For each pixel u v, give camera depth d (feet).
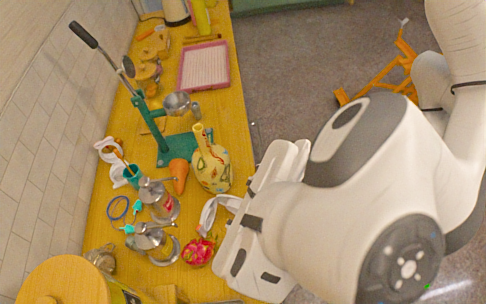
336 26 9.880
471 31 0.802
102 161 3.538
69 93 3.071
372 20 9.908
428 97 2.155
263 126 7.476
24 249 2.028
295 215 0.712
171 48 4.870
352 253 0.507
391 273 0.490
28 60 2.423
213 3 5.629
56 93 2.818
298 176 1.108
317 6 10.939
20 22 2.310
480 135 0.807
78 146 3.134
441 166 0.672
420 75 2.135
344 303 0.535
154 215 2.886
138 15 5.578
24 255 2.012
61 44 2.973
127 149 3.595
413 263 0.505
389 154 0.621
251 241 0.902
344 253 0.522
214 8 5.579
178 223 2.889
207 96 3.963
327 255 0.556
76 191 2.954
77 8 3.366
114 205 3.119
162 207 2.737
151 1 7.128
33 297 1.231
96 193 3.252
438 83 2.005
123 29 4.935
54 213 2.516
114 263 2.628
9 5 2.150
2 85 2.064
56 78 2.839
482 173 0.789
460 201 0.698
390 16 9.979
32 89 2.429
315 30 9.860
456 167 0.711
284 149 1.200
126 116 3.975
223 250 1.240
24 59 2.365
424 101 2.212
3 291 1.701
